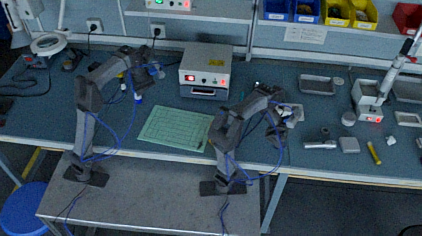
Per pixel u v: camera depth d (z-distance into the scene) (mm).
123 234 1819
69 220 1180
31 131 1338
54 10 1619
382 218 1912
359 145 1323
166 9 1389
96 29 1647
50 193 1244
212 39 1655
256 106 1015
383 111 1469
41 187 1470
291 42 1612
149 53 1278
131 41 1702
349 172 1228
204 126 1375
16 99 1475
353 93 1508
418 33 1216
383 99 1395
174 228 1160
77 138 1164
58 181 1284
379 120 1409
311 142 1297
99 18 1626
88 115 1110
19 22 1299
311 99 1513
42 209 1193
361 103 1431
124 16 1609
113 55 1161
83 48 1774
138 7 1399
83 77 1074
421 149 1313
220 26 1590
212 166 1352
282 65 1699
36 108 1435
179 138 1325
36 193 1445
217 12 1379
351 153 1293
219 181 1214
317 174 1244
